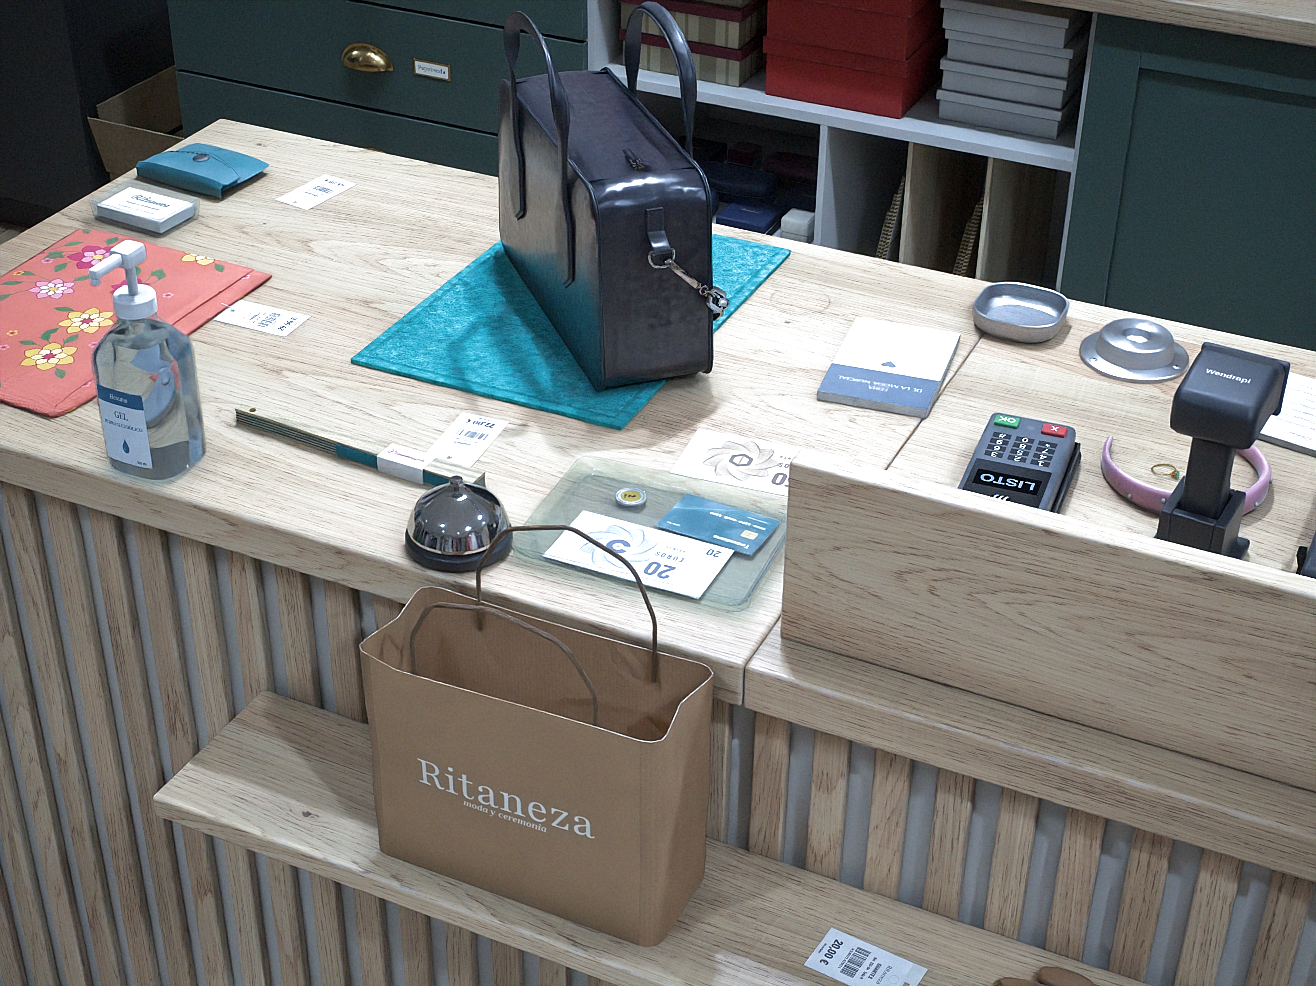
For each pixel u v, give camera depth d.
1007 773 1.393
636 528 1.593
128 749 1.892
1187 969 1.440
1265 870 1.381
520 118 1.843
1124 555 1.314
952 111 3.097
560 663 1.520
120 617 1.778
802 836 1.560
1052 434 1.655
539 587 1.531
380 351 1.833
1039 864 1.468
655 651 1.463
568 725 1.400
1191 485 1.516
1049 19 2.943
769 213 3.327
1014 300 1.931
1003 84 3.039
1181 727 1.362
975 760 1.400
